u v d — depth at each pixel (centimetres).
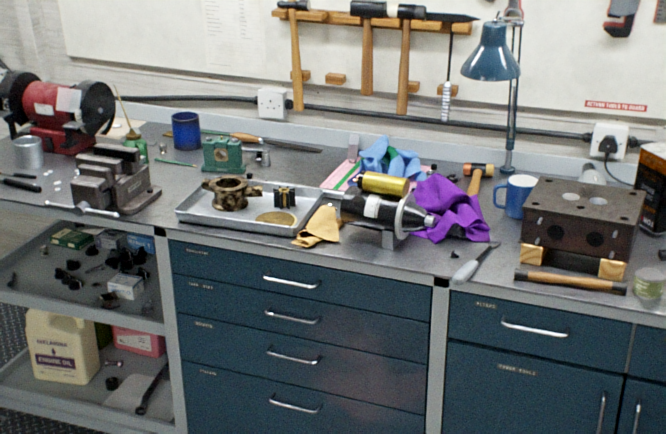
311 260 209.4
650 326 185.7
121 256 280.8
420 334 207.5
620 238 187.5
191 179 244.4
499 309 196.4
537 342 196.8
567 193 199.7
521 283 191.4
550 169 244.7
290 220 218.5
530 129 243.1
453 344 205.3
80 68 291.8
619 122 235.2
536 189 201.8
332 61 255.0
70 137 252.9
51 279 269.7
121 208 223.9
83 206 215.1
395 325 209.0
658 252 202.1
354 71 253.8
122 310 253.1
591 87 231.7
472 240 208.9
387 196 204.3
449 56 236.6
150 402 272.8
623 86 228.8
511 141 241.5
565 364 197.5
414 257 202.3
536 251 196.6
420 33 241.7
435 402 215.1
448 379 210.5
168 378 283.9
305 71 257.6
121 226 226.6
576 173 242.6
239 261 217.6
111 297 253.9
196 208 226.6
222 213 223.8
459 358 206.5
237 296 223.1
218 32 264.3
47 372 281.4
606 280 192.4
